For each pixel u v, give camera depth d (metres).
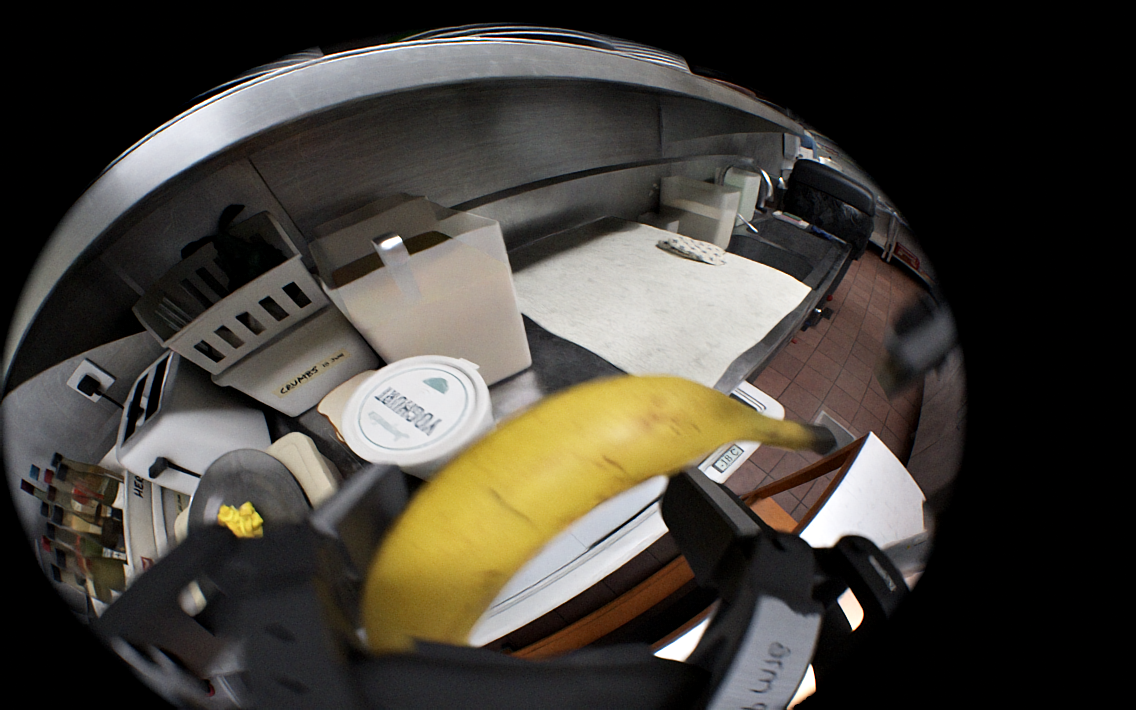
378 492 0.080
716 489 0.067
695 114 0.395
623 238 0.597
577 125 0.454
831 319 1.339
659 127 0.513
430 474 0.278
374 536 0.076
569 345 0.442
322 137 0.300
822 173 0.524
